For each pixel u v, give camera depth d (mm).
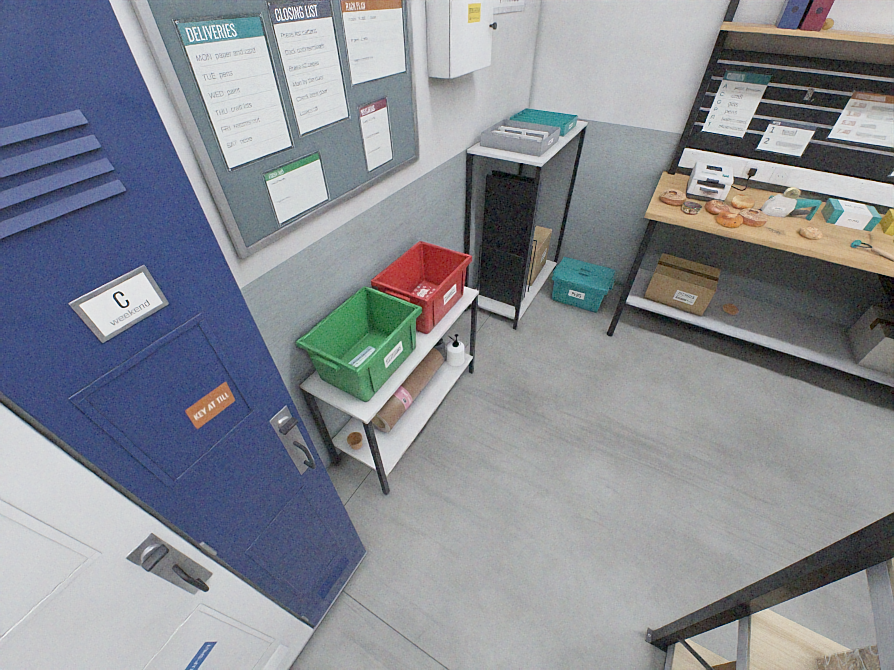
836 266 2217
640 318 2713
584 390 2248
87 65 363
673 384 2274
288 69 1000
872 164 1848
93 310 440
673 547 1621
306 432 894
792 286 2402
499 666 1341
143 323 497
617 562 1583
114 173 414
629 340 2551
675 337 2569
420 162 1698
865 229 1819
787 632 924
